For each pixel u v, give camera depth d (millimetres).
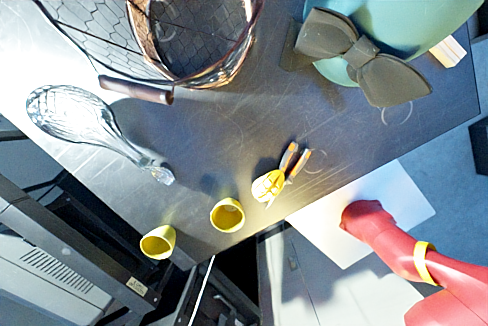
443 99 368
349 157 420
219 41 334
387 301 718
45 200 856
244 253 1376
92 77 360
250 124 393
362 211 521
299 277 1045
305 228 610
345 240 629
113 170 441
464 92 363
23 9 319
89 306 444
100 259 449
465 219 1550
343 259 665
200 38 332
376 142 405
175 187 458
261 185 404
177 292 720
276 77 356
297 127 394
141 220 501
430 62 343
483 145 1221
